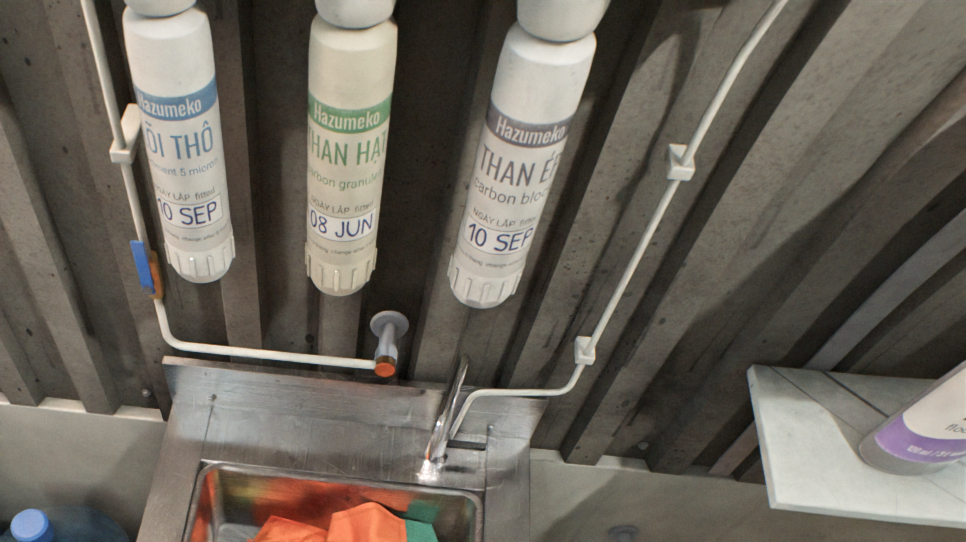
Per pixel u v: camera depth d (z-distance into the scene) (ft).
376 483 3.338
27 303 3.287
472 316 2.986
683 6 1.867
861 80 2.055
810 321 2.678
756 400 2.809
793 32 1.967
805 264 2.502
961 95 2.050
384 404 3.337
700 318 2.831
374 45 1.701
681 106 2.140
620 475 3.706
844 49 1.933
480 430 3.414
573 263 2.602
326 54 1.728
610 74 2.088
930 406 2.384
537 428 3.575
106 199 2.635
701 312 2.804
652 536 4.192
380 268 2.831
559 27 1.600
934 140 2.111
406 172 2.456
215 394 3.447
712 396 3.104
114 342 3.440
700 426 3.286
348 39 1.691
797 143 2.126
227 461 3.403
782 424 2.738
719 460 3.454
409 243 2.710
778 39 1.979
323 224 2.150
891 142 2.184
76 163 2.601
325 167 1.985
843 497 2.594
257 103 2.313
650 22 1.911
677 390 3.205
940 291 2.514
